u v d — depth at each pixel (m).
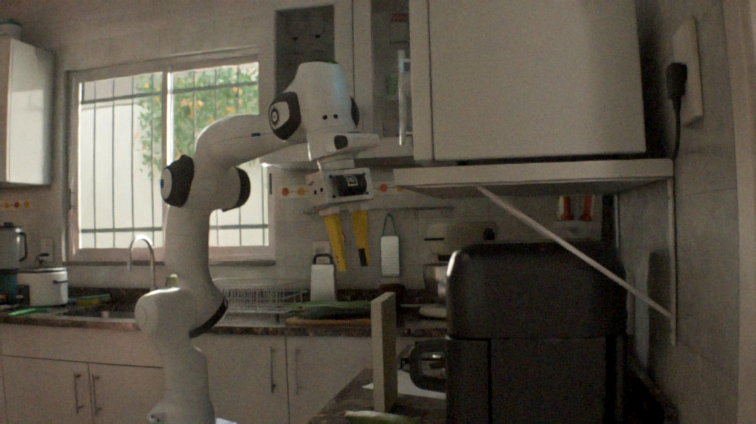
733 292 0.611
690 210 0.772
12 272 2.839
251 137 1.290
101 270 3.000
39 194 3.084
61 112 3.063
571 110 0.907
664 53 0.864
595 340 0.898
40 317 2.395
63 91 3.073
